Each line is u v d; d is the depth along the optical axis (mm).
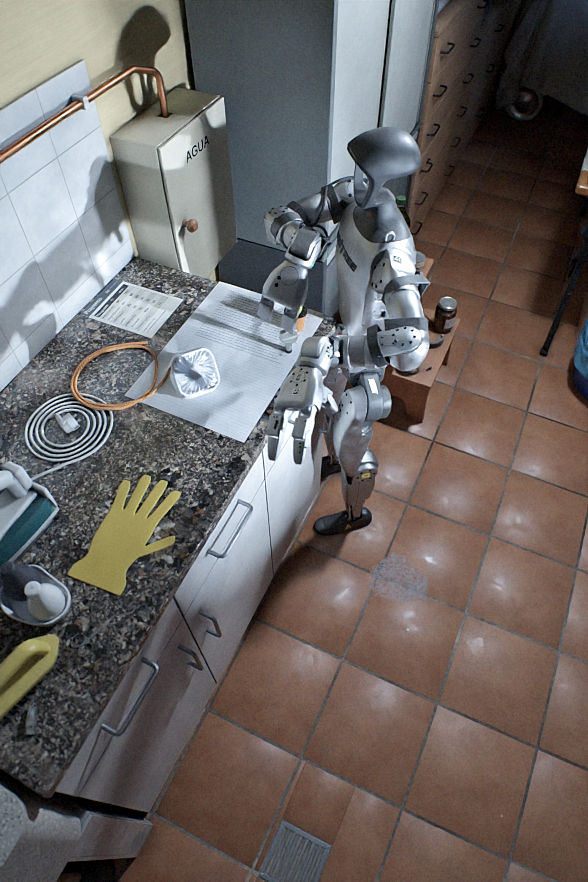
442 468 2189
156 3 1287
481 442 2258
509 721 1665
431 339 2255
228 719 1682
